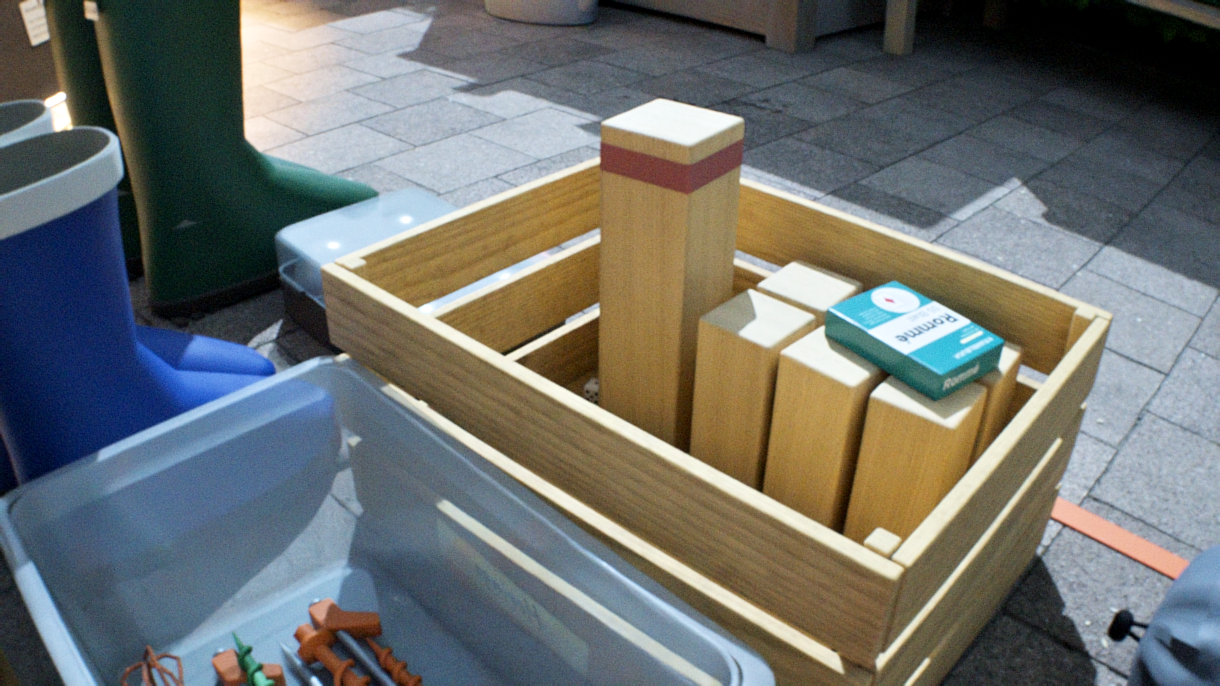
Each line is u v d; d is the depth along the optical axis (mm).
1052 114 1584
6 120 619
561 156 1324
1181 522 690
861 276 687
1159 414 817
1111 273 1060
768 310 638
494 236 706
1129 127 1559
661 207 645
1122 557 660
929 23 2143
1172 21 1950
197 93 840
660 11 2107
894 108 1551
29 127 565
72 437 557
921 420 539
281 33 1994
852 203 1204
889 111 1535
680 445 738
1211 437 785
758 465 648
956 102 1602
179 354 727
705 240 666
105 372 560
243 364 768
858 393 570
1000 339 573
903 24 1812
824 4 1845
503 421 529
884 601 388
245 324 941
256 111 1522
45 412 537
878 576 386
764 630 448
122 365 573
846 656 431
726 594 468
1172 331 947
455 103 1527
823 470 604
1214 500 710
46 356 521
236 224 938
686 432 739
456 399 554
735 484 434
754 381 617
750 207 733
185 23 799
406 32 1949
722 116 660
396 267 648
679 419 722
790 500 635
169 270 915
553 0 1939
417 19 2050
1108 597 626
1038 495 569
